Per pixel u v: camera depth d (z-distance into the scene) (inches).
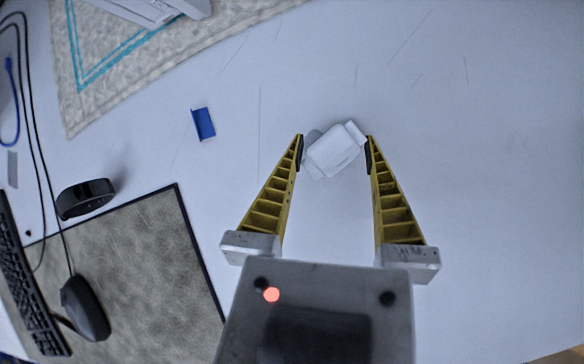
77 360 15.51
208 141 9.34
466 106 6.43
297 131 8.30
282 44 7.95
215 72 8.84
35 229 14.37
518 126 5.91
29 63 12.50
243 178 9.14
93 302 12.55
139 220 10.84
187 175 9.83
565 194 5.57
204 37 8.58
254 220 5.65
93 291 12.94
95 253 12.27
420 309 7.80
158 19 7.84
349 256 8.38
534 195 6.00
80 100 11.01
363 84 7.38
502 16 5.43
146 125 10.11
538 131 5.68
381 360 2.71
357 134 6.24
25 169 13.84
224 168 9.30
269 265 4.05
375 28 6.92
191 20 8.62
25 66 12.68
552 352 6.11
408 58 6.78
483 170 6.54
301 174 8.48
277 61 8.10
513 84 5.75
